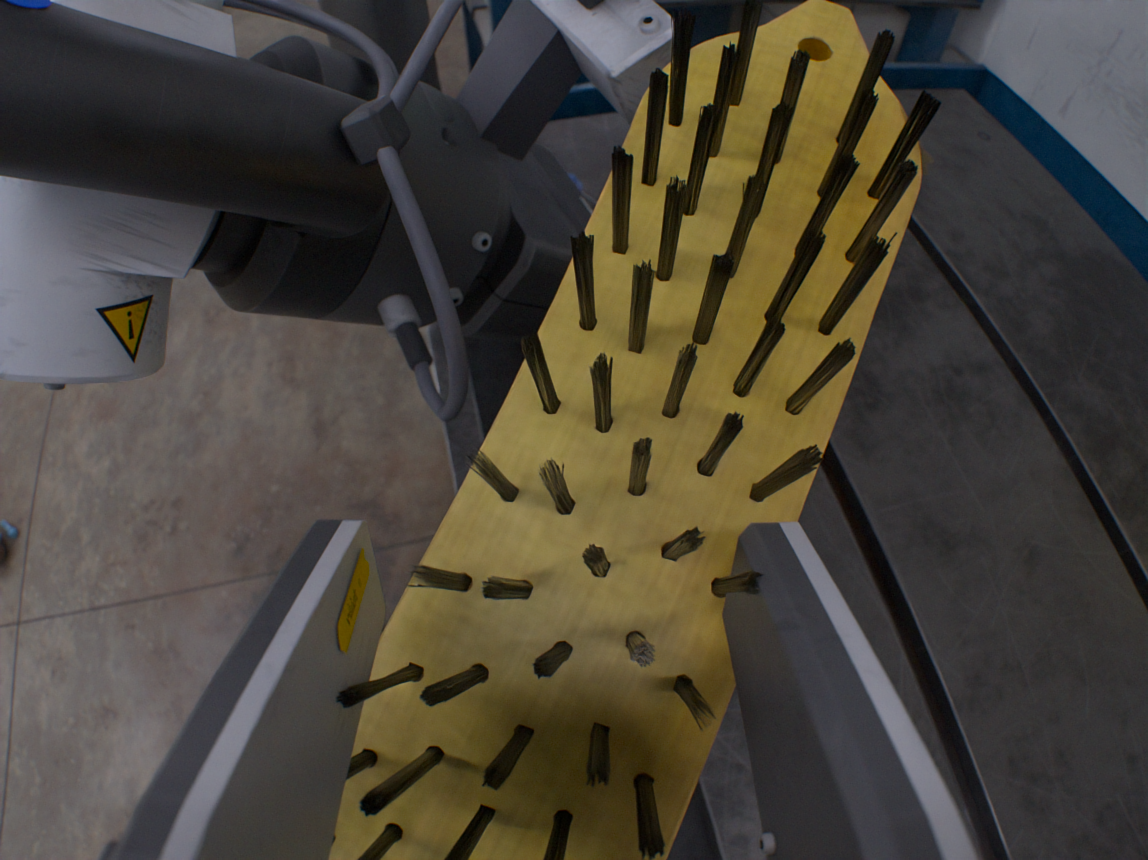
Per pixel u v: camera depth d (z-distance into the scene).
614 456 0.114
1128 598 0.341
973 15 0.738
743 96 0.134
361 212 0.143
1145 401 0.422
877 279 0.120
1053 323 0.464
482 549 0.111
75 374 0.129
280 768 0.059
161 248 0.137
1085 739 0.299
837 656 0.063
